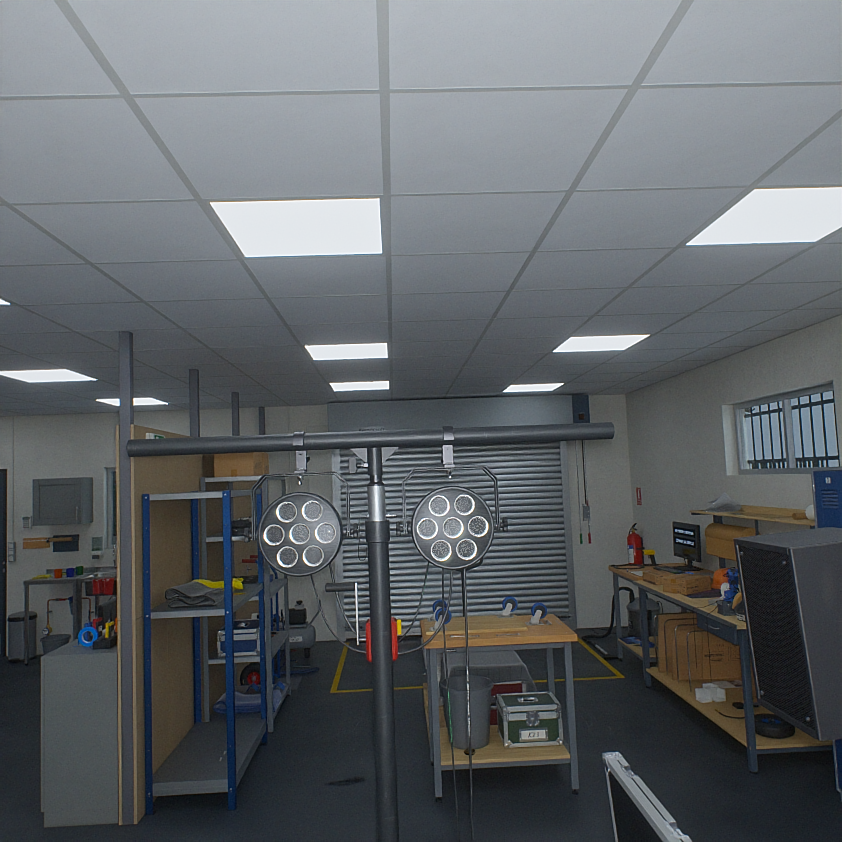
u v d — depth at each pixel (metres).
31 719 5.610
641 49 1.513
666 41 1.484
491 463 8.160
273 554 1.933
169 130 1.777
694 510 5.914
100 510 8.009
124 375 3.962
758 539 1.604
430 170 2.067
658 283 3.427
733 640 4.260
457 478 8.127
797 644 1.447
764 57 1.560
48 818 3.790
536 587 8.064
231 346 4.556
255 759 4.610
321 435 1.981
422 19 1.386
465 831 3.566
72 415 8.080
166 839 3.605
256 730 4.674
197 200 2.210
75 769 3.814
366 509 8.062
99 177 2.026
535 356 5.408
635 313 4.062
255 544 7.235
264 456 5.786
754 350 5.351
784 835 3.405
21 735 5.247
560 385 7.257
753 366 5.374
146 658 3.944
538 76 1.600
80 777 3.812
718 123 1.852
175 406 7.769
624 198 2.337
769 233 2.749
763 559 1.547
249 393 6.917
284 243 2.643
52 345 4.303
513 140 1.902
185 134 1.800
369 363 5.429
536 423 7.904
